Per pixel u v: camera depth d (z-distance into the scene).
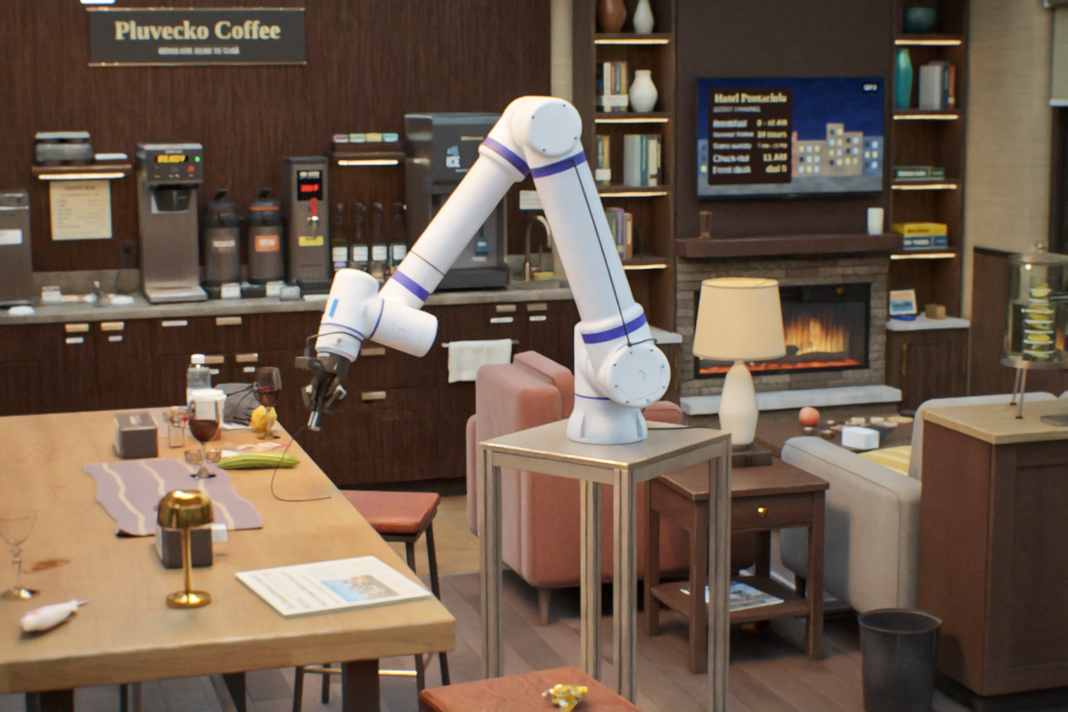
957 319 8.966
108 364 7.428
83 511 3.902
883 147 8.660
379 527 4.916
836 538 5.869
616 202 8.667
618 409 4.440
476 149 7.820
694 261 8.518
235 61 8.017
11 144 7.802
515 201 8.510
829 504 5.910
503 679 3.610
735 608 5.717
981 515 5.128
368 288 4.118
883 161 8.671
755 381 8.710
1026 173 8.380
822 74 8.597
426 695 3.536
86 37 7.831
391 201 8.335
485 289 8.029
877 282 8.832
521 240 8.546
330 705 5.370
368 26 8.188
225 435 4.719
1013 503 5.093
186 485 4.138
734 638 5.986
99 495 4.033
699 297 8.560
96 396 7.432
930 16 8.765
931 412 5.357
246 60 8.031
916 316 9.084
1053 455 5.110
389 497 5.141
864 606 5.700
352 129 8.234
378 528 4.917
